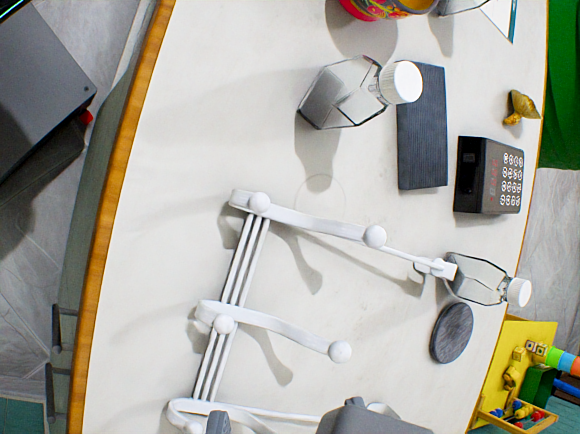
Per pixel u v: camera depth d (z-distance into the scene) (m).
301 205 0.399
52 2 1.006
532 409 1.403
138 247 0.327
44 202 1.076
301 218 0.370
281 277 0.397
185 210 0.344
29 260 1.068
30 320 1.081
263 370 0.399
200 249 0.354
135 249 0.326
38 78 0.778
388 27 0.430
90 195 0.654
